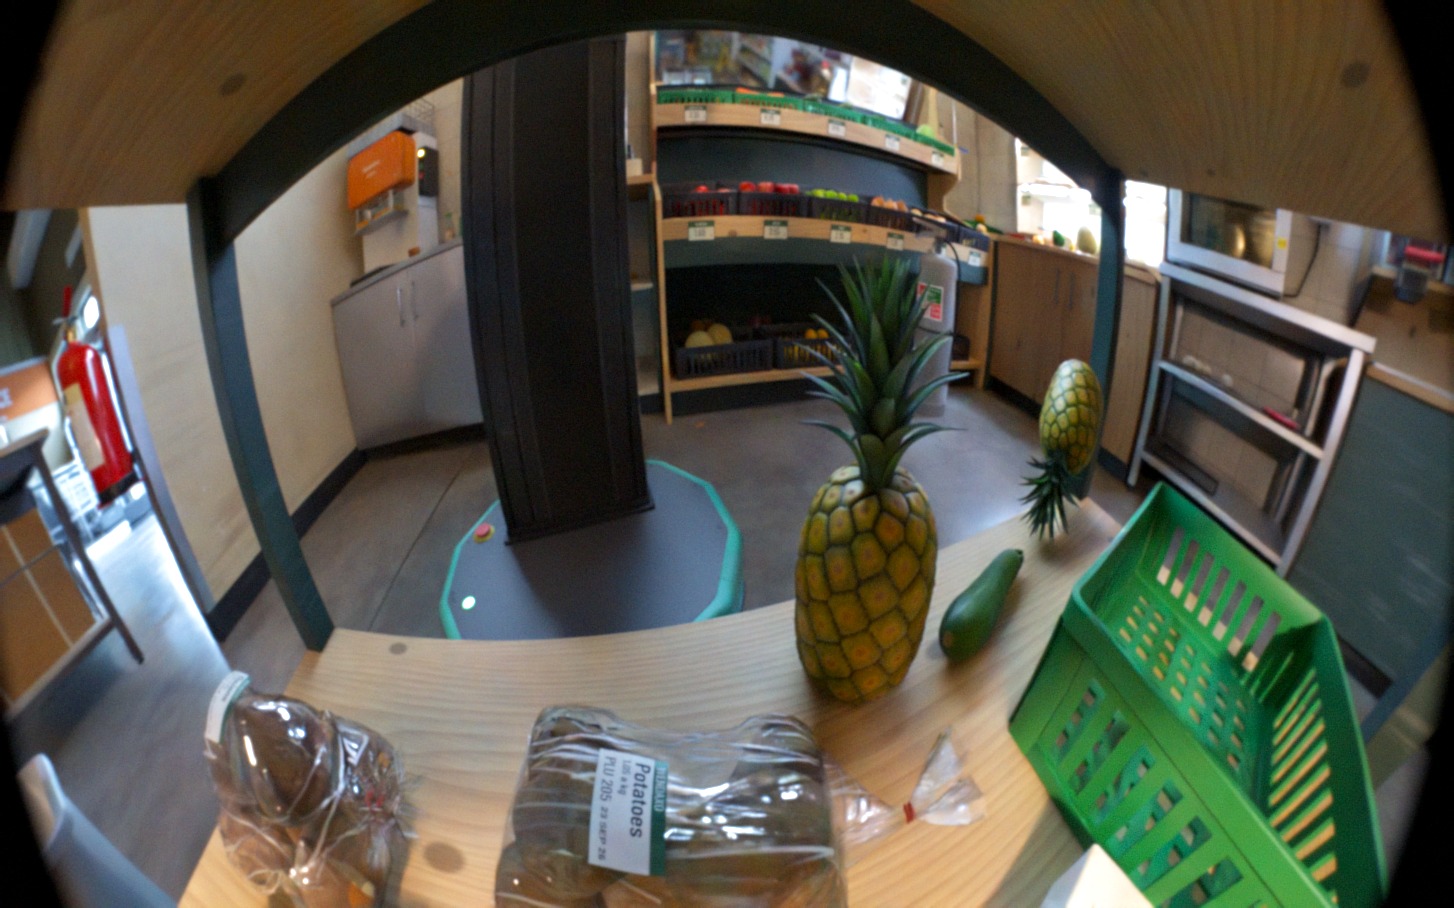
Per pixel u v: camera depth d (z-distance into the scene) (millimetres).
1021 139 260
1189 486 623
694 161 1907
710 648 347
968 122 2064
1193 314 694
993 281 1794
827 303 2338
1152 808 88
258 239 537
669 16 183
